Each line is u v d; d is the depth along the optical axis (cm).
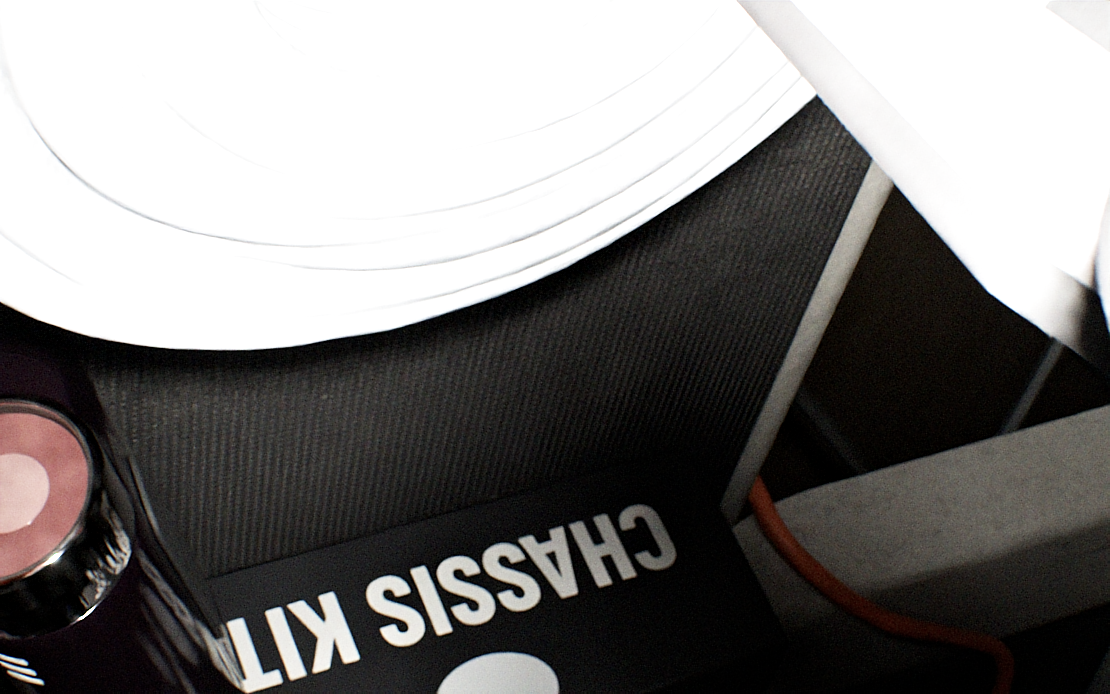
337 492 44.6
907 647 71.0
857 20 6.5
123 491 32.8
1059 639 76.5
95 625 32.7
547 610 46.0
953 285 212.0
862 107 6.1
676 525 48.1
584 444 47.5
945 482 67.7
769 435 52.2
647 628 46.2
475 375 42.9
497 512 47.5
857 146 41.6
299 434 41.9
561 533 47.4
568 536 47.4
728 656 46.0
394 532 46.7
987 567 67.6
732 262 43.4
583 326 43.1
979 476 68.1
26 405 32.4
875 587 64.9
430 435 44.2
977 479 68.0
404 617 45.4
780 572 65.0
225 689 38.8
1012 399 243.1
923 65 5.9
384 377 41.5
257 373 39.4
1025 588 71.1
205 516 43.1
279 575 45.6
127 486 33.7
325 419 41.9
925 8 6.1
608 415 46.8
